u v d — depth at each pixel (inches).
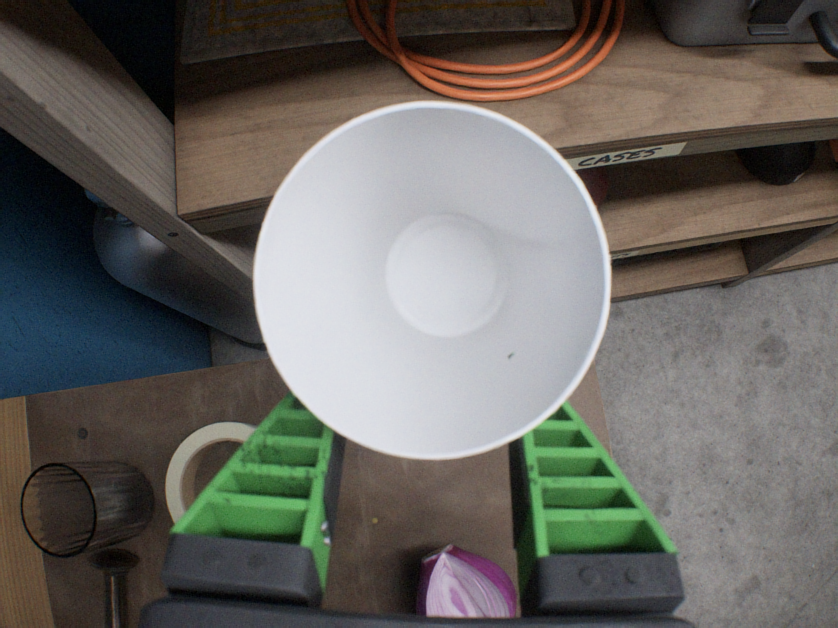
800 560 48.00
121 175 15.77
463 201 9.59
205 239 21.85
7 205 27.11
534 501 6.15
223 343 54.58
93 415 18.81
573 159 20.11
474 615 15.62
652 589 5.30
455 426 6.74
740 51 19.53
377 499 17.92
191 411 18.70
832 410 50.57
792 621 46.86
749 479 49.87
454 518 17.71
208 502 6.03
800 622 46.77
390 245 10.52
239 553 5.53
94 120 14.23
